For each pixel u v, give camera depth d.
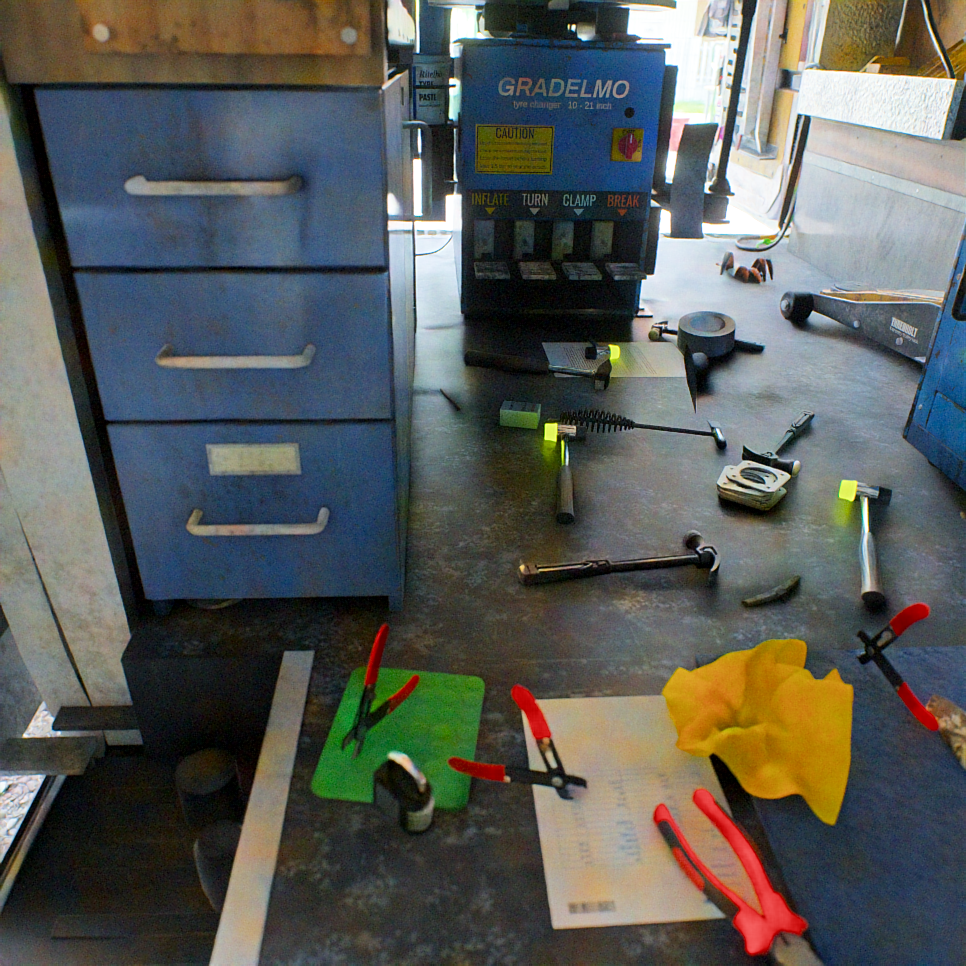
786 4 2.918
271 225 0.685
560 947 0.577
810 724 0.730
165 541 0.830
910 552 1.051
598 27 1.747
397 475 0.834
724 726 0.740
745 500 1.147
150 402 0.756
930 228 1.877
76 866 0.785
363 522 0.834
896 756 0.736
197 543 0.834
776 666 0.778
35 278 0.678
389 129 0.729
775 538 1.075
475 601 0.940
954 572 1.012
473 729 0.757
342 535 0.840
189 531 0.826
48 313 0.693
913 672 0.838
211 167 0.659
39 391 0.727
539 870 0.632
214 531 0.784
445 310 1.968
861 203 2.184
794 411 1.460
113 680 0.896
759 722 0.759
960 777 0.714
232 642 0.865
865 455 1.306
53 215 0.695
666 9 1.801
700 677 0.804
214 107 0.638
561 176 1.748
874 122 2.018
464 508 1.128
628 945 0.579
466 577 0.982
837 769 0.715
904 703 0.797
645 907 0.604
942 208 1.830
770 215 3.207
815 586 0.980
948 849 0.648
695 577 0.992
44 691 0.898
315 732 0.755
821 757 0.728
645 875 0.629
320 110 0.644
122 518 0.849
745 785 0.695
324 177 0.669
